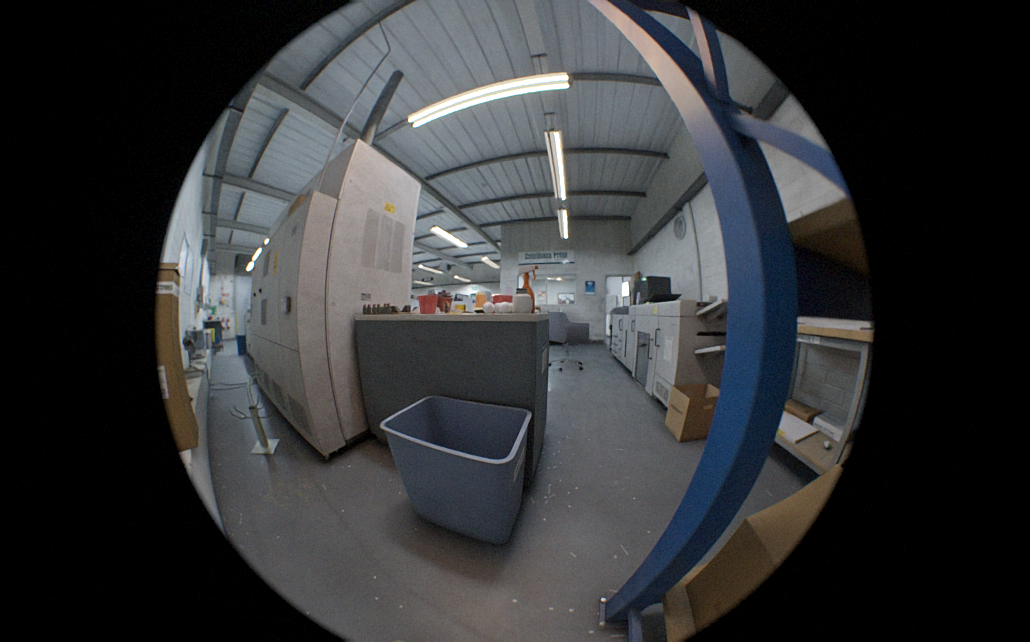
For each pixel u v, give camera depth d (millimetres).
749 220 122
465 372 878
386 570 314
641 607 138
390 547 421
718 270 1805
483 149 2897
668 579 133
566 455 1130
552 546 510
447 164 3260
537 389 859
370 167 1011
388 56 829
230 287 3337
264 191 1763
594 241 5689
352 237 1014
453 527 563
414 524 569
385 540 445
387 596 212
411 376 960
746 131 82
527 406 815
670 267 3177
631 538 474
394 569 330
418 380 950
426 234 6877
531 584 347
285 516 306
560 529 593
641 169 3045
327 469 722
